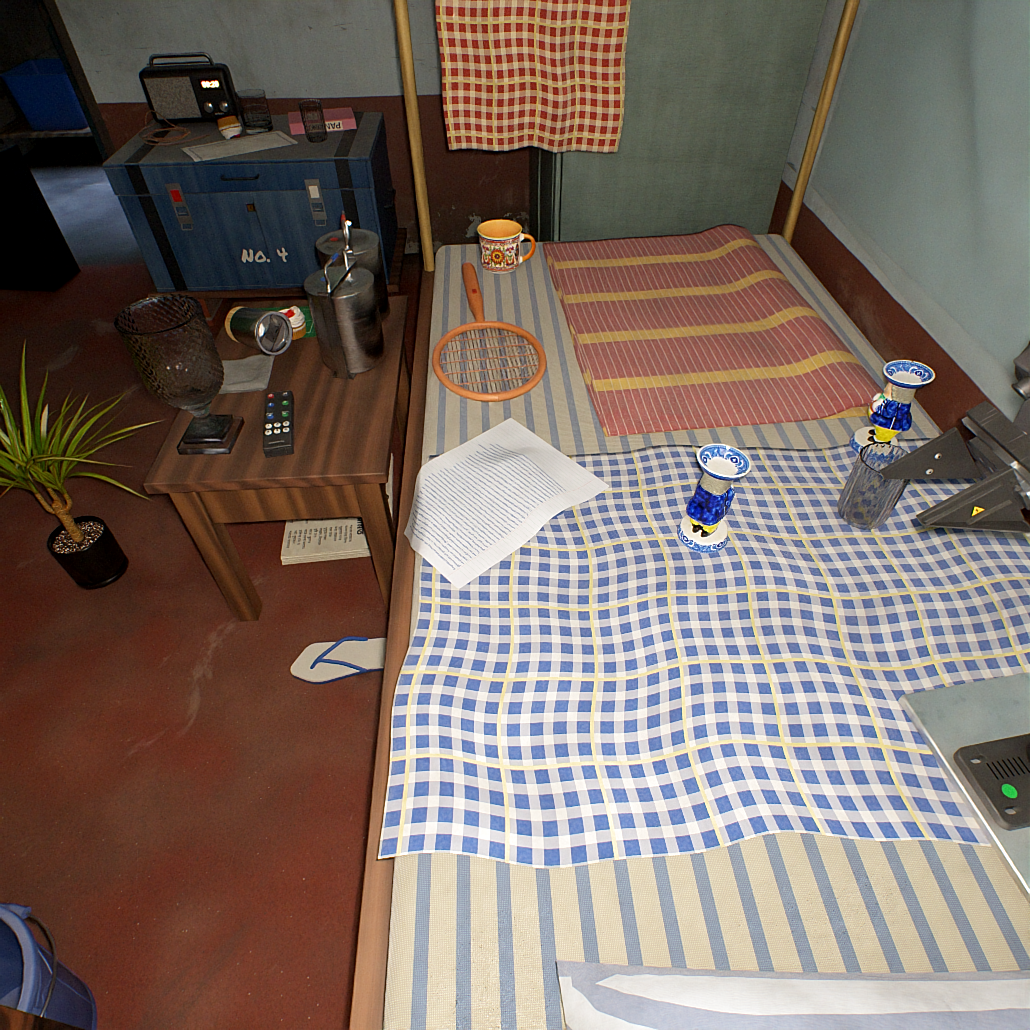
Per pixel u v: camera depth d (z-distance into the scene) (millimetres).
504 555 843
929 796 627
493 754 660
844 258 1406
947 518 582
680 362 1142
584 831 607
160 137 2025
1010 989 455
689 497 916
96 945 990
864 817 614
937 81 1097
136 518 1619
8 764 1187
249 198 1955
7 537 1578
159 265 2080
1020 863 575
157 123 2129
